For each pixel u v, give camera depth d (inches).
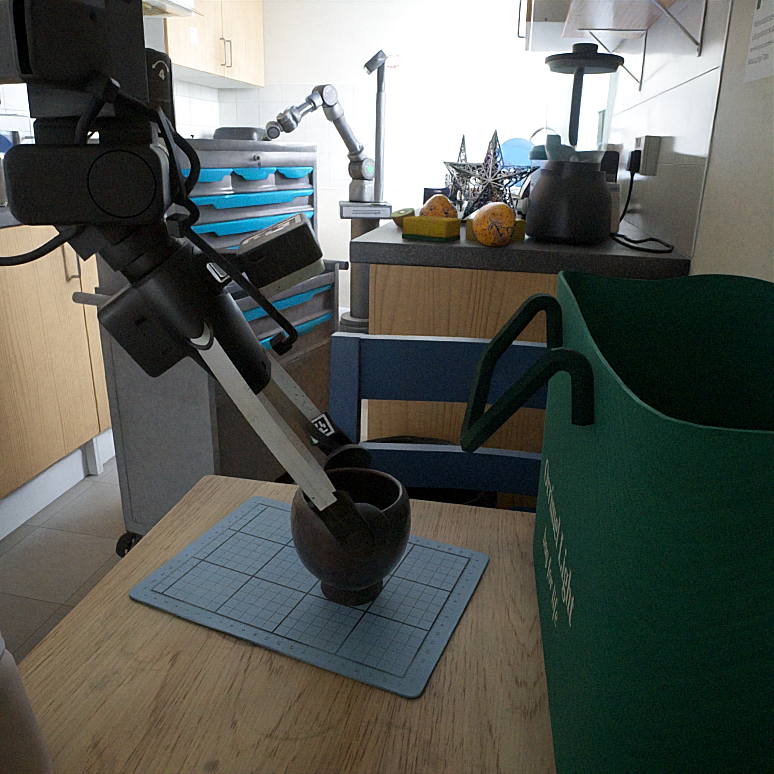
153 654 17.35
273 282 15.41
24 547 72.03
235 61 140.67
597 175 48.03
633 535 9.74
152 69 13.63
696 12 46.32
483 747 14.81
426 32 147.34
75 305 79.64
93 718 15.24
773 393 19.35
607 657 10.72
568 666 13.58
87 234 14.47
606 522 10.95
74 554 71.14
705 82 42.88
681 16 51.04
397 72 151.38
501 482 31.50
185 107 146.40
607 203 48.58
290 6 151.09
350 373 30.58
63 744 14.50
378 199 139.88
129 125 12.55
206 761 14.26
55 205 12.10
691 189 44.74
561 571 15.45
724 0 39.50
